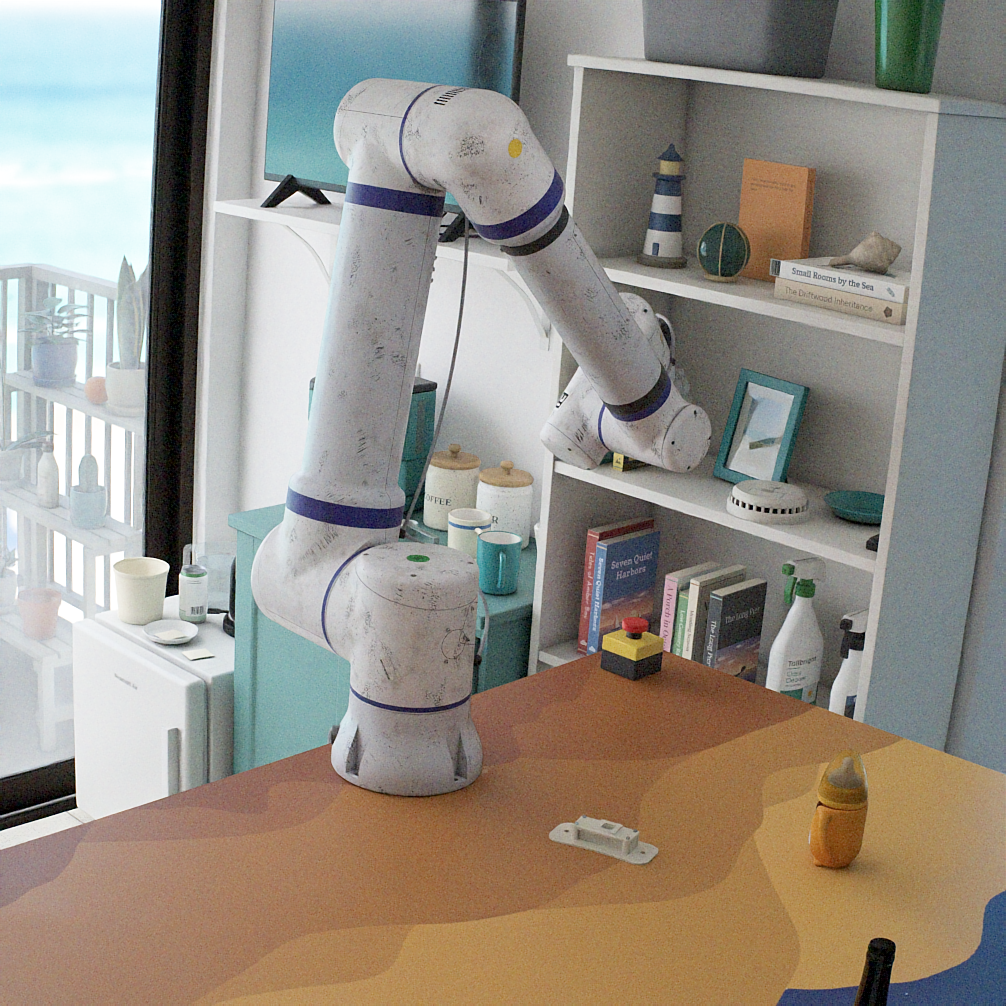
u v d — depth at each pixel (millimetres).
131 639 3785
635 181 2993
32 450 4971
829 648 3021
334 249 3806
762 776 2332
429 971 1797
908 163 2755
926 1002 1782
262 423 4082
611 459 3030
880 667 2637
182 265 3972
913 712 2763
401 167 2181
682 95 3029
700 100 3027
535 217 2164
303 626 2300
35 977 1707
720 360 3092
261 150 3937
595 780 2288
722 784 2300
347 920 1888
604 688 2602
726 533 3144
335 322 2249
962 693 2873
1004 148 2549
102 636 3765
